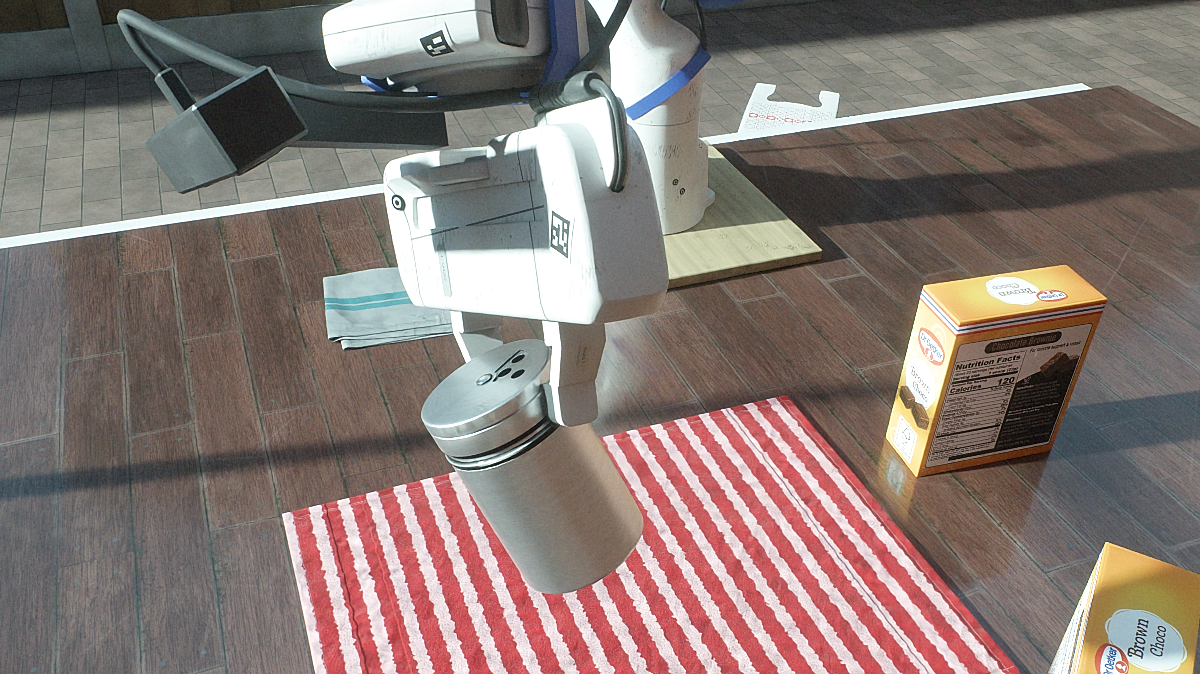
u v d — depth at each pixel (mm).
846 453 1044
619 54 1241
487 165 437
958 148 1610
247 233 1342
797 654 843
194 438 1030
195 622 854
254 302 1220
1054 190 1509
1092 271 1335
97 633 842
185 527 937
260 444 1027
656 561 917
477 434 445
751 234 1351
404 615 861
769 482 1001
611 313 389
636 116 1267
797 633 860
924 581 909
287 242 1328
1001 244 1382
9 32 3483
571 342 427
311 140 414
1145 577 685
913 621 873
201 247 1312
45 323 1174
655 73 1232
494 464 452
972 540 955
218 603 870
